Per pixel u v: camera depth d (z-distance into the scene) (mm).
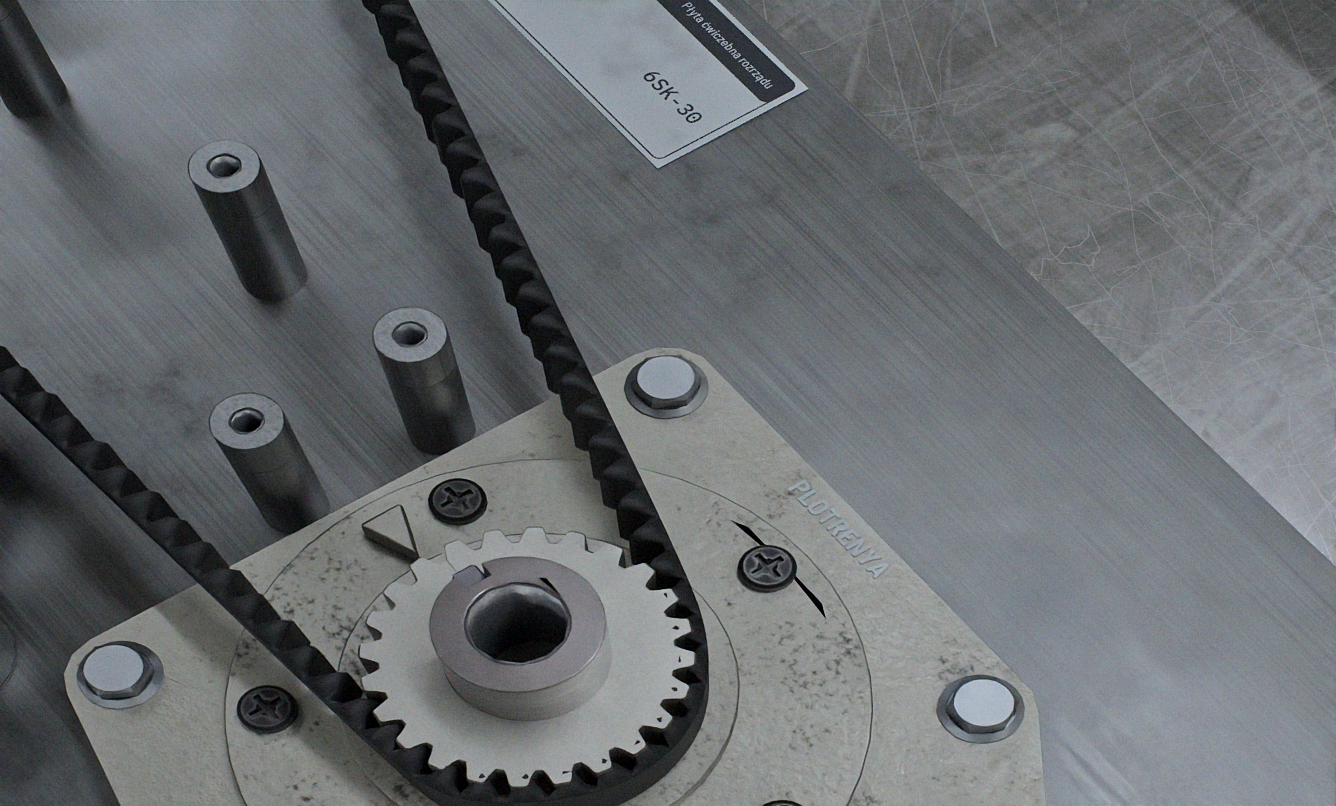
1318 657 618
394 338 573
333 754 586
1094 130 780
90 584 626
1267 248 767
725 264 653
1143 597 623
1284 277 763
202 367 645
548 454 615
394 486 613
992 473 634
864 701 589
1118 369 643
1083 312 760
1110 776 609
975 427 638
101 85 671
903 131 780
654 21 676
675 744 550
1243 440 747
